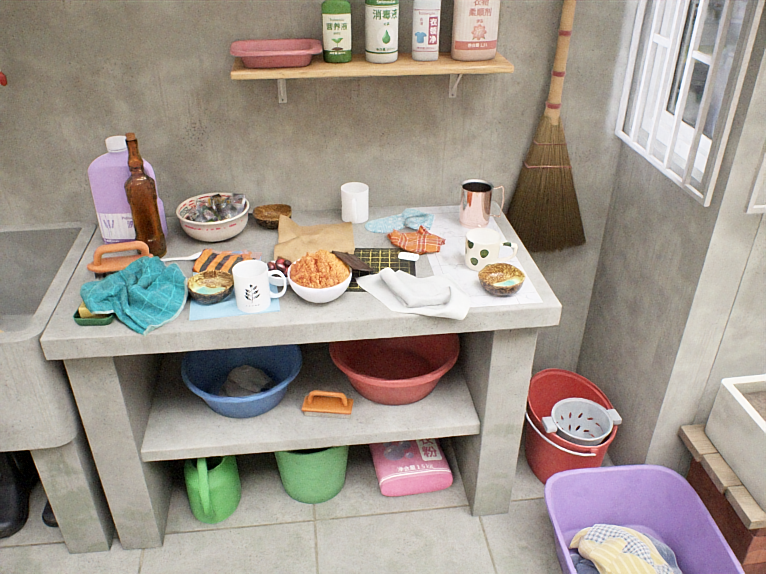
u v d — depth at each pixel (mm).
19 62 1725
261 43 1753
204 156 1921
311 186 2011
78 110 1809
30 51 1715
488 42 1737
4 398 1546
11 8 1657
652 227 1904
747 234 1632
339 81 1858
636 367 2049
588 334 2396
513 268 1675
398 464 2126
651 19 1843
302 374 2053
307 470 1988
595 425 2100
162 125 1860
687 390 1889
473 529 2015
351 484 2161
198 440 1812
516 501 2108
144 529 1903
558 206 2079
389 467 2118
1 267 1975
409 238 1879
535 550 1952
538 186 2030
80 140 1852
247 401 1782
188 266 1752
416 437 1871
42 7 1665
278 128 1906
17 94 1766
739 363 1860
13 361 1496
